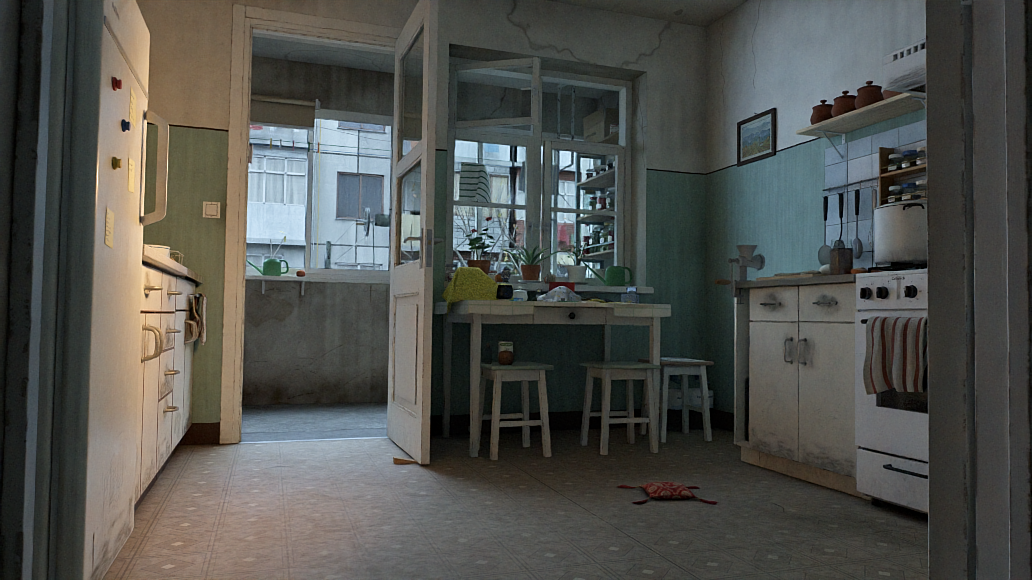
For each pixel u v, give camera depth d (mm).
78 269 1349
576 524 2327
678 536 2212
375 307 5586
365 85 5609
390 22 4025
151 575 1815
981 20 714
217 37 3724
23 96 396
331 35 3928
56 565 1328
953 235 761
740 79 4349
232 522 2291
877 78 3356
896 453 2467
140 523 2263
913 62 2609
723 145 4497
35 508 1315
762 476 3087
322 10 3904
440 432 4053
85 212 1355
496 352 4175
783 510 2535
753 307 3275
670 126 4602
